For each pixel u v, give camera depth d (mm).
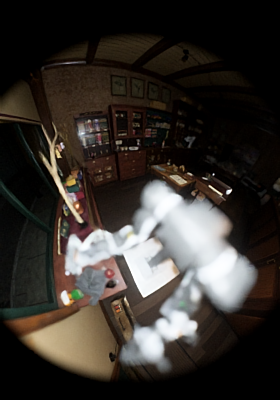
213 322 476
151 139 2401
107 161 2011
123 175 2429
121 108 1313
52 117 963
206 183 888
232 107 1311
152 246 852
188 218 164
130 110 1409
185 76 808
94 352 196
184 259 179
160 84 1245
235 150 2607
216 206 1879
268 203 958
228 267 117
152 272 675
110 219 1639
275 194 2144
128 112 1428
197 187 990
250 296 317
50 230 785
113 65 684
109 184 2453
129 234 373
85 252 292
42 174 898
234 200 2070
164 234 238
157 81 1170
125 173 2416
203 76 684
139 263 732
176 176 1253
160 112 1723
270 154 1319
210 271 127
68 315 286
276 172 1312
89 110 1233
